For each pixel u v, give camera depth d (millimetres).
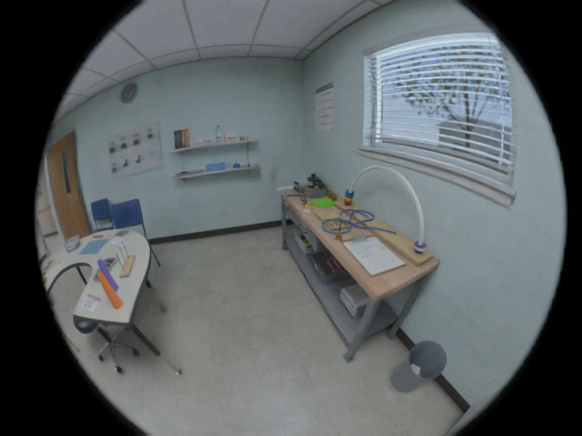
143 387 521
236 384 804
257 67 1825
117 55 568
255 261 2044
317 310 1444
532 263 282
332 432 513
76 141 1028
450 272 747
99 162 1406
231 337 1150
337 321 1127
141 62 964
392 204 1147
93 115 1072
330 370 940
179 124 1783
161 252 2039
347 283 1471
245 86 1892
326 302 1290
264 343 1137
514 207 389
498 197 461
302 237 2046
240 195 2446
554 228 170
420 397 602
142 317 1093
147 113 1531
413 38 582
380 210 1268
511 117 330
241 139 2009
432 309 848
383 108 1103
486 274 531
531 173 277
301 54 1753
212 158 2121
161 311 1225
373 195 1318
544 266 209
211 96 1795
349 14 815
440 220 805
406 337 1030
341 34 1133
